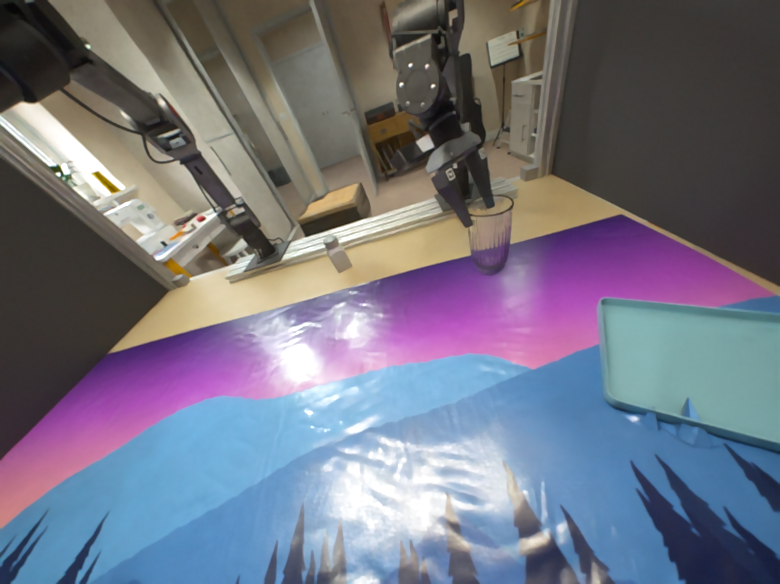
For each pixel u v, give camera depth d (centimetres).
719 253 38.0
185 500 34.4
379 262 65.7
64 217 70.4
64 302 66.1
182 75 198.0
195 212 233.4
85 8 146.8
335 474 31.3
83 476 42.3
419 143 41.8
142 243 160.6
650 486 23.0
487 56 319.0
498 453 28.1
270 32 455.3
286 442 36.3
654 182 44.9
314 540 27.2
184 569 28.6
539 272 46.5
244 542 28.9
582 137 58.7
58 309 64.7
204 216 194.8
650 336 32.3
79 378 65.2
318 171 398.6
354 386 40.0
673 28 36.5
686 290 35.8
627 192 50.8
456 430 31.1
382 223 76.4
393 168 366.6
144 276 86.7
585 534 22.0
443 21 30.5
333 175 521.4
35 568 33.5
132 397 54.0
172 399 49.9
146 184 204.2
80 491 40.3
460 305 46.2
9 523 39.8
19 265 60.2
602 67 49.2
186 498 34.5
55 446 49.7
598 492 23.7
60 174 156.3
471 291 48.0
